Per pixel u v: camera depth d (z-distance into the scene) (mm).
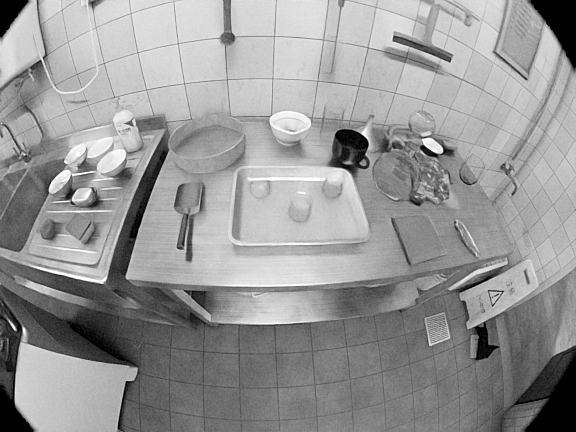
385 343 1111
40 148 682
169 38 505
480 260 485
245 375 999
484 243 520
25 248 413
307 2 453
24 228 626
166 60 565
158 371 947
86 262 437
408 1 402
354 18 486
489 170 998
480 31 397
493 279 1013
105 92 600
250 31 527
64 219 506
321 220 542
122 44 475
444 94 666
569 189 509
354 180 635
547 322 930
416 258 482
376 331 1160
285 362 1056
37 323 508
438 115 751
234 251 486
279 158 674
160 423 746
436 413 772
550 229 691
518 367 781
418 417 783
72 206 538
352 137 676
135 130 641
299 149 705
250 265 469
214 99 712
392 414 828
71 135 688
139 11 400
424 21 447
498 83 551
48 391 287
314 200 578
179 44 529
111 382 673
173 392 886
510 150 847
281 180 613
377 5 438
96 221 513
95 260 445
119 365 766
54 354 389
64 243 458
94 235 486
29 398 180
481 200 634
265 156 676
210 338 1109
